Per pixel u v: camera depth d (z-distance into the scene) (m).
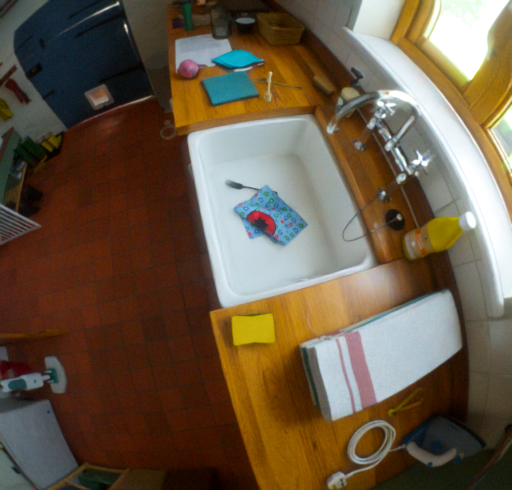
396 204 0.574
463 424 0.304
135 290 1.403
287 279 0.756
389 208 0.570
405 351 0.388
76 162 1.638
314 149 0.739
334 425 0.442
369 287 0.520
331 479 0.383
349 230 0.660
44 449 0.771
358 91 0.608
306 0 0.581
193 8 0.887
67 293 1.381
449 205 0.434
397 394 0.456
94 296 1.384
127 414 1.205
